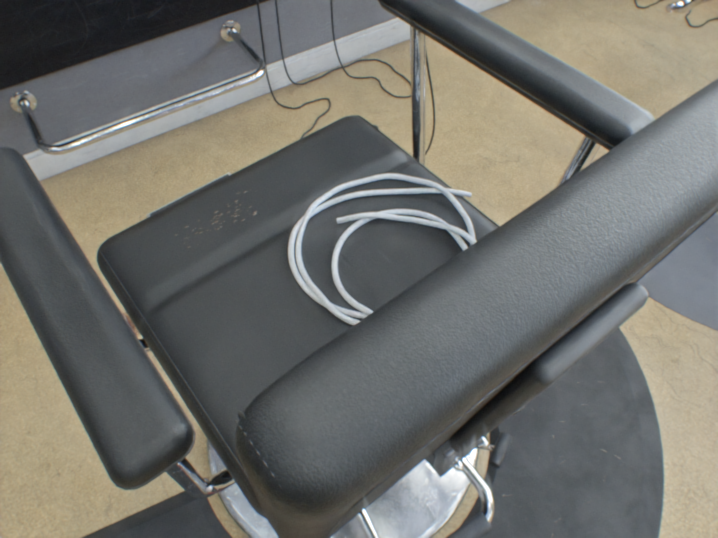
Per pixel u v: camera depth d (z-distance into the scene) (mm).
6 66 1420
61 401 1260
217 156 1725
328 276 767
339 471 252
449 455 664
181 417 429
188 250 793
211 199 853
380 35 1996
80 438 1209
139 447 408
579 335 388
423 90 882
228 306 736
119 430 416
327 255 787
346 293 742
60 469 1170
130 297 758
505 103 1843
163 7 1529
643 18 2126
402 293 308
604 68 1945
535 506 1094
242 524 1084
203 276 771
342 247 794
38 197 563
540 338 302
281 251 788
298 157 903
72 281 496
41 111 1561
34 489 1147
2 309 1411
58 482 1154
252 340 705
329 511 259
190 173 1684
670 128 366
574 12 2161
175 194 1634
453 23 726
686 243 1468
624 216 328
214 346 702
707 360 1282
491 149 1714
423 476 1117
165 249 796
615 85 1887
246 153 1730
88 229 1562
